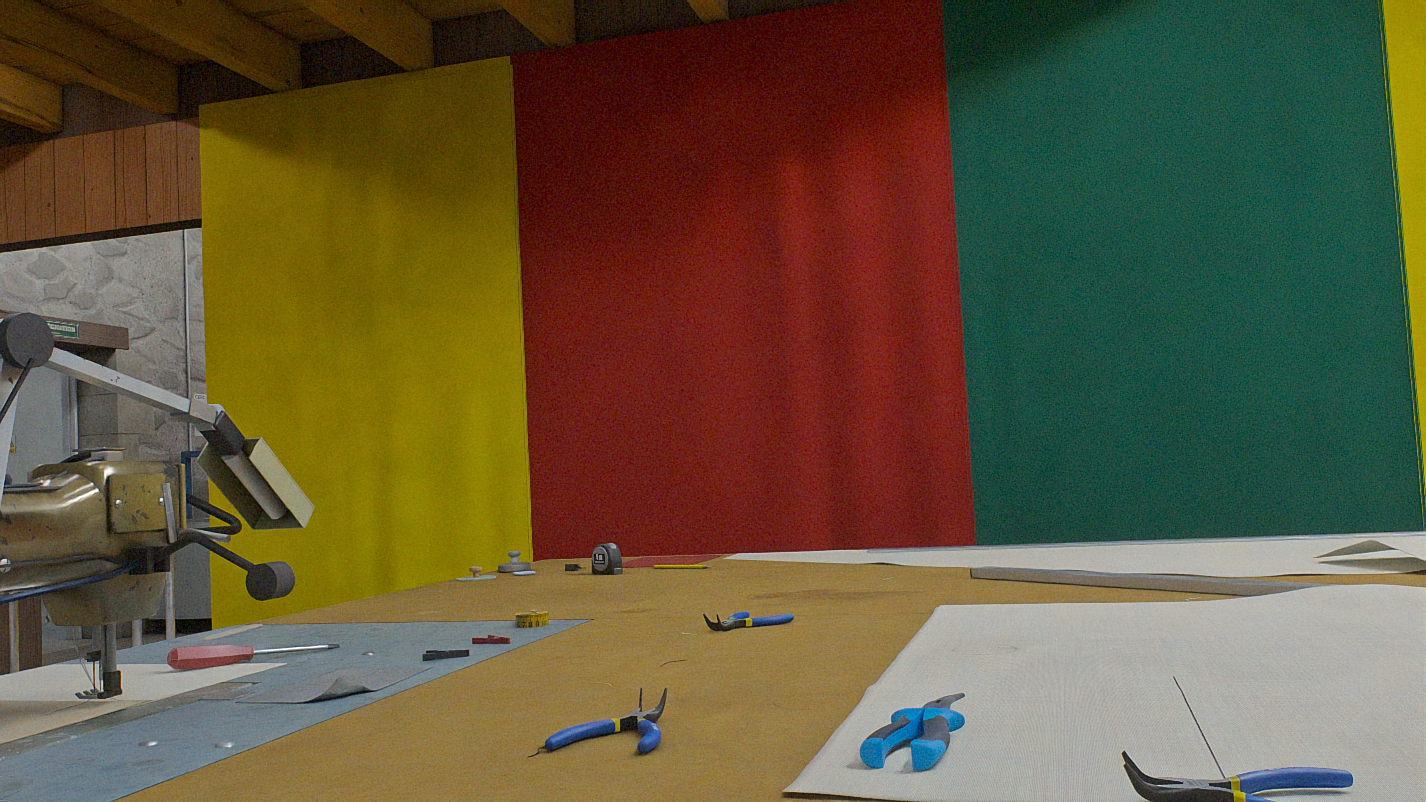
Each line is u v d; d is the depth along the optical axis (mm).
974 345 3728
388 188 4336
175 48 4525
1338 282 3442
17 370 879
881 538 3788
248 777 838
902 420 3802
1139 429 3587
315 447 4377
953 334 3749
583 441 4088
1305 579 1724
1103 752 781
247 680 1282
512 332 4185
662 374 4018
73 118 4851
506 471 4168
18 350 864
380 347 4332
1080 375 3642
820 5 3991
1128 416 3597
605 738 905
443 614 1846
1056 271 3675
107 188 4783
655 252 4048
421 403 4280
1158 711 896
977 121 3762
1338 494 3426
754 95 3976
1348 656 1084
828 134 3890
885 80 3854
